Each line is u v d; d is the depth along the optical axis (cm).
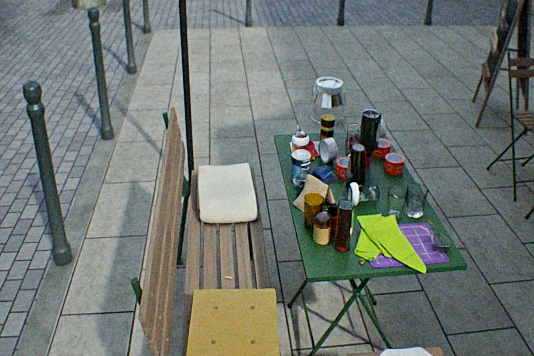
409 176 223.1
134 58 546.4
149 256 164.4
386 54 615.2
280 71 559.1
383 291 272.8
